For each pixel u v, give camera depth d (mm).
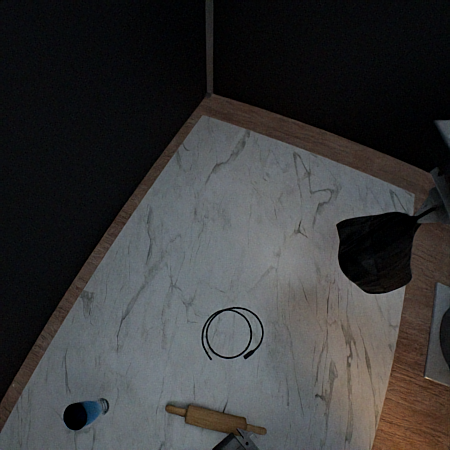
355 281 401
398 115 818
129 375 613
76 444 533
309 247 781
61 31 392
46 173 497
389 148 937
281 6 701
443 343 634
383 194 878
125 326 667
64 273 666
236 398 598
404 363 634
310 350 651
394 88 753
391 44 655
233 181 882
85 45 452
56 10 364
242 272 742
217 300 705
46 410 562
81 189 615
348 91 835
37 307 605
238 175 894
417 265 762
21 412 554
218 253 766
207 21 812
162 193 854
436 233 815
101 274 727
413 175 925
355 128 938
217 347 651
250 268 748
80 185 606
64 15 382
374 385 610
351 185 890
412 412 577
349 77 794
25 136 419
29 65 369
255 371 627
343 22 667
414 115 790
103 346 641
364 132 934
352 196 869
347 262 396
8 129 383
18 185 444
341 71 790
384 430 561
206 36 860
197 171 897
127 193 821
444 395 591
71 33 412
